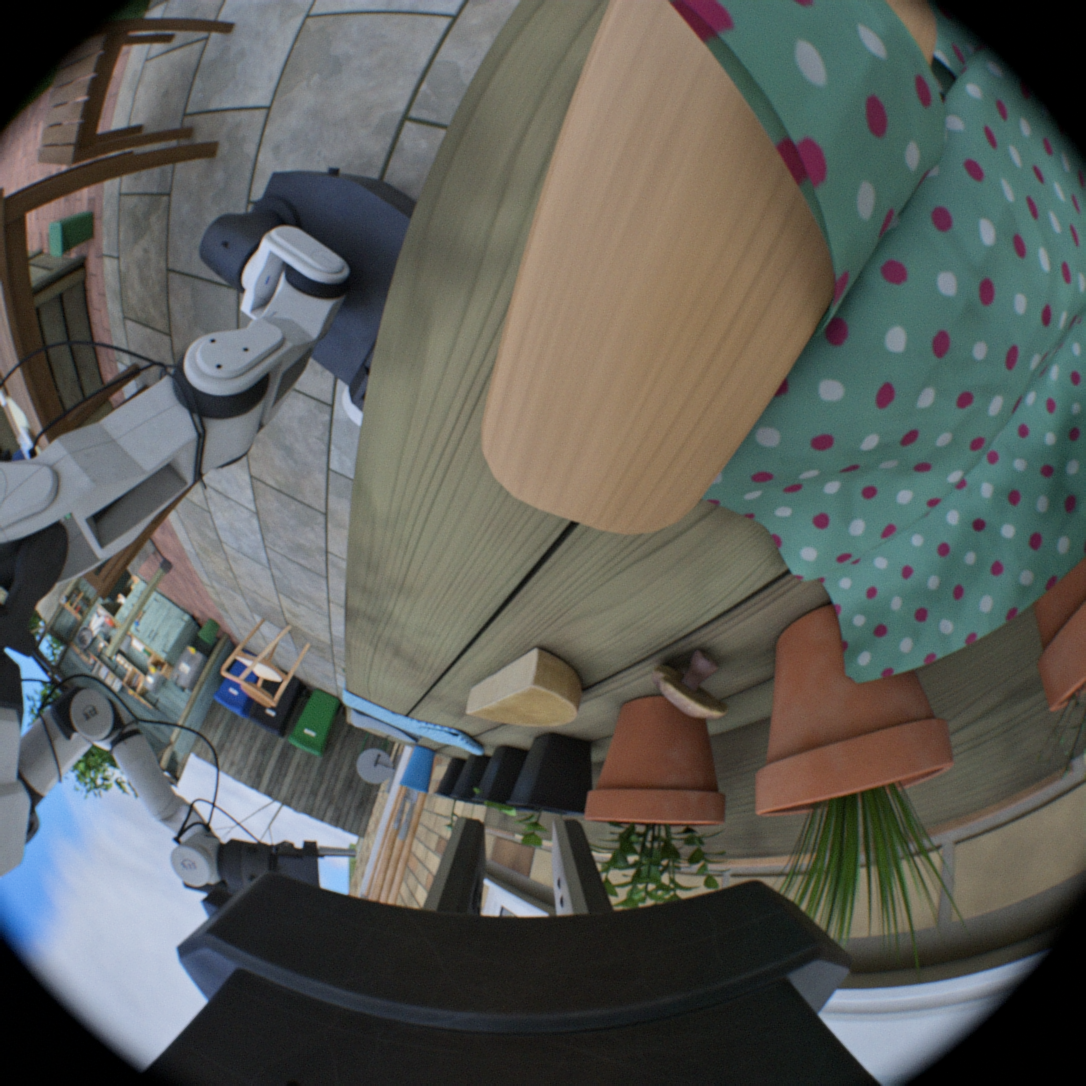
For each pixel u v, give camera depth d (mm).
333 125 486
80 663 2780
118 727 280
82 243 501
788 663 174
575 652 255
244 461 1424
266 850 341
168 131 303
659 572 180
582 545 177
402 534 198
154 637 3399
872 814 92
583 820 467
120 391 1219
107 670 2990
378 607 268
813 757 118
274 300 483
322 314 549
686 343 60
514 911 550
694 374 64
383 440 154
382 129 509
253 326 387
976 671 127
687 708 196
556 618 227
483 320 110
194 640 4133
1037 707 67
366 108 460
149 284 785
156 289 805
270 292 594
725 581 175
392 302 109
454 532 188
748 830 244
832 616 163
